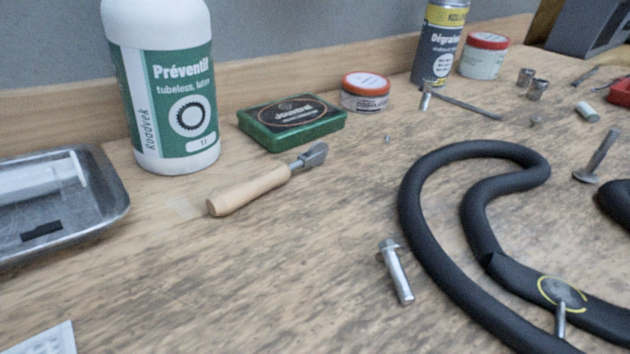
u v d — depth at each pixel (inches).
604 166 18.98
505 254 12.45
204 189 15.09
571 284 12.58
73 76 16.05
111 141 17.51
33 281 11.17
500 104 24.59
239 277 11.67
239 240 12.93
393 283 11.62
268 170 14.81
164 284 11.30
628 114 24.42
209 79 14.54
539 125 22.36
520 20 34.87
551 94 26.62
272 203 14.67
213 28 18.58
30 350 9.55
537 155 17.70
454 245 13.56
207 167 16.36
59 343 9.67
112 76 16.92
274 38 20.92
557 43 37.12
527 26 36.21
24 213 13.15
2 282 11.14
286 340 10.12
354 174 16.76
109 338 9.89
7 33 14.33
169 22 12.37
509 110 23.88
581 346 10.84
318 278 11.85
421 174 15.78
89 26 15.54
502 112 23.56
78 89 15.67
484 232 13.02
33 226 12.68
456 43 24.51
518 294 11.77
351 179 16.42
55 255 11.95
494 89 26.75
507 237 14.15
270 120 18.32
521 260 13.25
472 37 27.26
